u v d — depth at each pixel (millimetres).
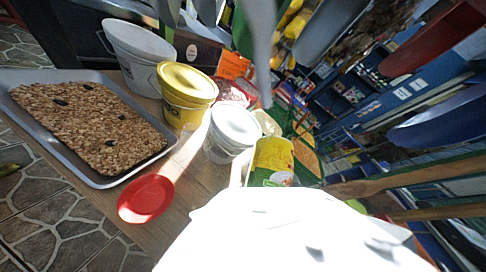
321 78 2640
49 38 392
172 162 312
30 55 982
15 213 542
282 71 2954
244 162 425
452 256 808
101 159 230
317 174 688
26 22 418
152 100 405
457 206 216
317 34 209
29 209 565
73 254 553
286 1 184
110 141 245
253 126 339
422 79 2214
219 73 741
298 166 664
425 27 151
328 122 3358
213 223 55
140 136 291
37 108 228
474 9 131
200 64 800
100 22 345
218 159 353
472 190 2256
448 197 2368
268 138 180
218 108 301
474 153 239
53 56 479
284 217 54
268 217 55
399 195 1235
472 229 958
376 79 2251
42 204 591
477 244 846
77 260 549
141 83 353
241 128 298
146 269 633
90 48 363
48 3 275
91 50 367
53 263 517
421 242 951
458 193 2359
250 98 923
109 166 229
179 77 294
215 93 337
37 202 587
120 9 358
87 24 329
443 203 2473
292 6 2343
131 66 312
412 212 257
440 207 231
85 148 226
